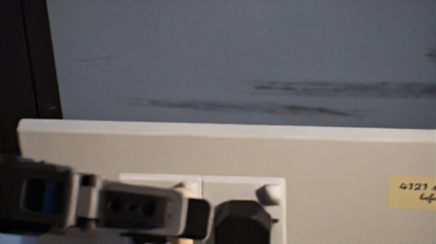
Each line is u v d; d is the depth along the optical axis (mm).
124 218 597
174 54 2632
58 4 2580
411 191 1158
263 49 2606
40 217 584
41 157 1170
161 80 2677
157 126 1149
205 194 1133
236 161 1154
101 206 599
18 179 586
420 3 2506
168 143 1147
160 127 1148
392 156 1135
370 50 2585
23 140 1160
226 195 1132
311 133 1134
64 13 2592
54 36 2630
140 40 2618
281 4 2535
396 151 1131
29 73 2695
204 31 2591
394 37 2561
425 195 1159
